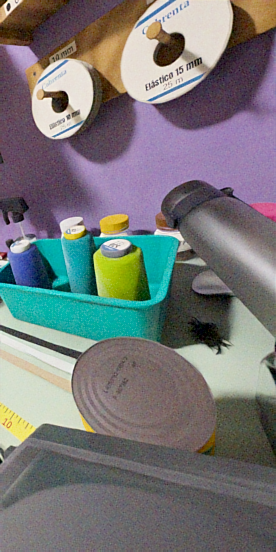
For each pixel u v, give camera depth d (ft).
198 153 1.193
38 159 1.800
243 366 0.721
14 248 1.162
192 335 0.856
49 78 1.275
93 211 1.727
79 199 1.750
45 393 0.859
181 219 0.991
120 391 0.464
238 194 1.176
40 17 1.254
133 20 1.061
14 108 1.712
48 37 1.352
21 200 1.804
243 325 0.835
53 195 1.879
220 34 0.866
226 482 0.227
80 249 1.067
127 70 1.082
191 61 0.942
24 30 1.327
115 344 0.560
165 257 1.056
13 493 0.213
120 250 0.806
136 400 0.440
